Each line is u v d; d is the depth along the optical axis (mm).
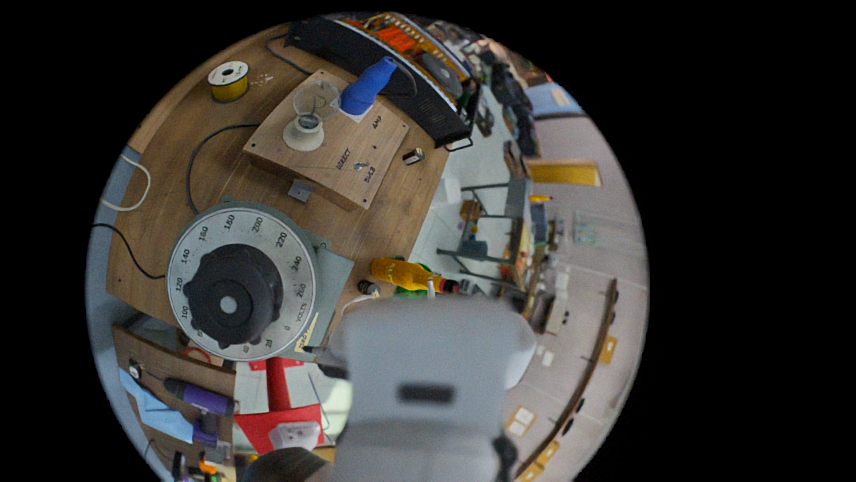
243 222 158
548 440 1109
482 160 1850
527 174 2423
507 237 2703
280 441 442
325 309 261
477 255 1338
